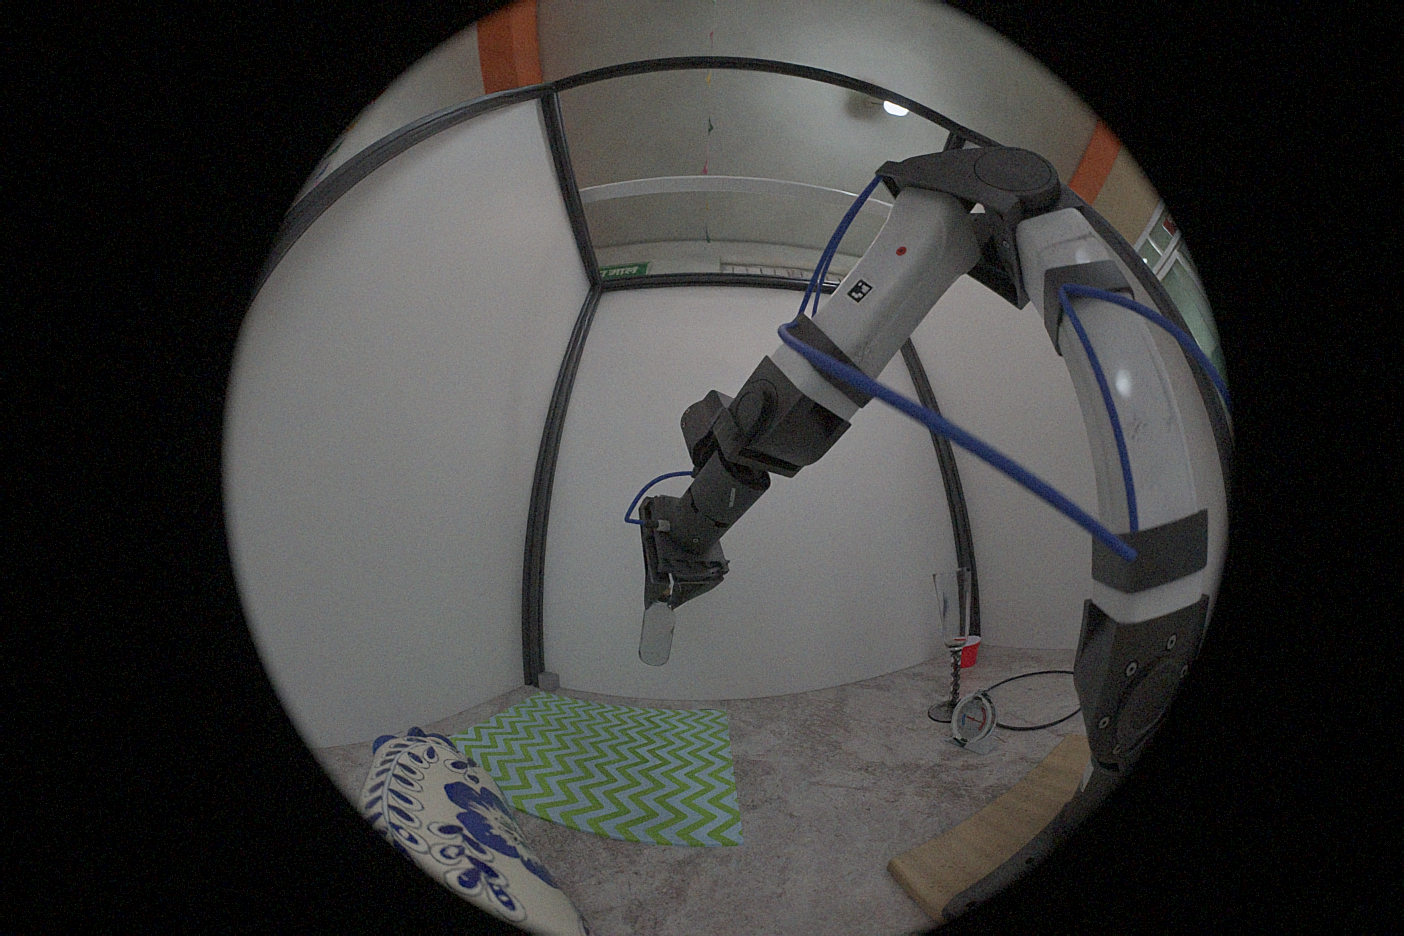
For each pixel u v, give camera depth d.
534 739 0.201
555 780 0.142
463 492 0.303
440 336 0.238
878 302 0.160
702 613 0.457
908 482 0.560
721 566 0.307
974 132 0.200
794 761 0.211
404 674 0.136
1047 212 0.057
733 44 0.531
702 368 0.633
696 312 0.700
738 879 0.059
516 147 0.230
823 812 0.123
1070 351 0.076
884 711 0.284
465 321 0.278
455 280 0.237
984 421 0.461
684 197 1.641
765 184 0.488
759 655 0.434
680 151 1.290
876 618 0.460
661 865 0.069
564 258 0.523
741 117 1.065
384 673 0.110
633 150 1.234
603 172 1.349
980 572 0.453
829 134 1.128
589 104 0.823
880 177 0.137
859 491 0.548
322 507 0.087
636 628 0.440
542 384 0.517
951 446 0.567
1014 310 0.336
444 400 0.263
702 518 0.266
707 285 0.739
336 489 0.106
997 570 0.408
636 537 0.497
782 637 0.447
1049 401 0.298
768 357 0.219
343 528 0.111
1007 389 0.392
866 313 0.166
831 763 0.196
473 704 0.223
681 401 0.599
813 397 0.191
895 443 0.592
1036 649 0.264
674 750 0.238
